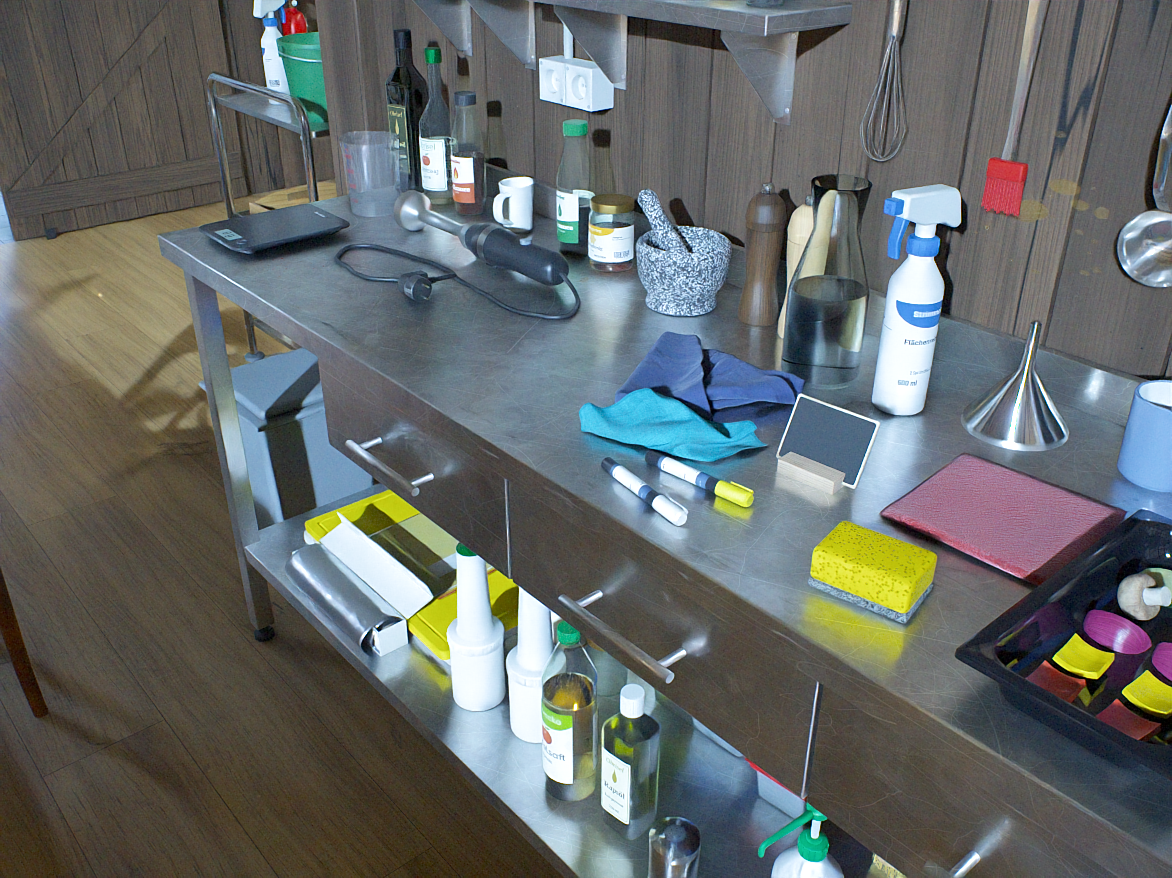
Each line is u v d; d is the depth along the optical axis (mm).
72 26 4465
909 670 882
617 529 1086
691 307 1548
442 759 2003
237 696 2153
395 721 2090
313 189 2583
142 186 4874
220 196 5149
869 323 1487
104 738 2051
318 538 2143
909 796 902
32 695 2079
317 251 1808
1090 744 794
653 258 1511
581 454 1199
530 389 1344
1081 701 846
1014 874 839
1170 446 1096
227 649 2280
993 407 1226
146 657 2257
